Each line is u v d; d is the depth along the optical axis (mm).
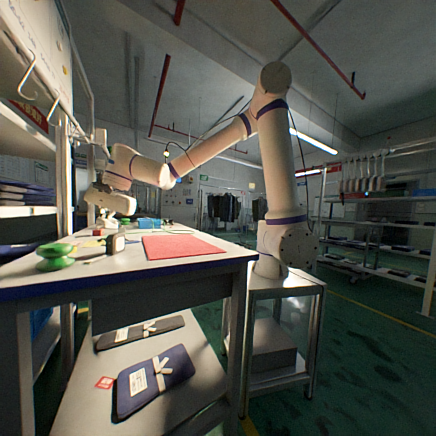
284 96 540
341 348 1075
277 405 735
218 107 4077
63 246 327
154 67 3014
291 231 543
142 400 561
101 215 623
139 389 590
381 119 4215
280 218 560
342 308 1549
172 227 1171
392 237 8247
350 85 2882
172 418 529
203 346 815
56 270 322
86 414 527
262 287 650
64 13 625
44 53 489
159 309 461
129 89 3558
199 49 2250
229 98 3733
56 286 282
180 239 702
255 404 735
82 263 368
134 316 427
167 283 411
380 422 693
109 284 324
